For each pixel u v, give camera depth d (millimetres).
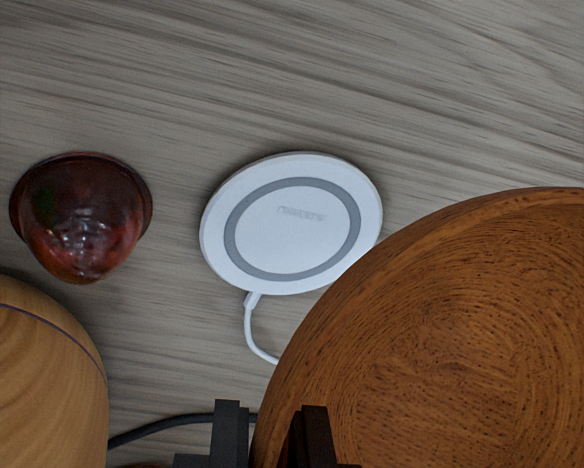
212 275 544
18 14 421
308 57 462
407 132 502
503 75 488
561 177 542
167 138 478
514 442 251
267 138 489
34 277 522
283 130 487
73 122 462
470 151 517
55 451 458
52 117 458
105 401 520
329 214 517
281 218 513
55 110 456
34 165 475
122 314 552
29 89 446
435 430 243
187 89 462
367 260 187
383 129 498
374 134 499
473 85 489
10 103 449
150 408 611
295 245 528
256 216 509
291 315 577
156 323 562
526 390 249
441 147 512
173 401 610
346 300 179
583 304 236
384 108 489
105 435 512
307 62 463
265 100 473
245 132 484
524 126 513
